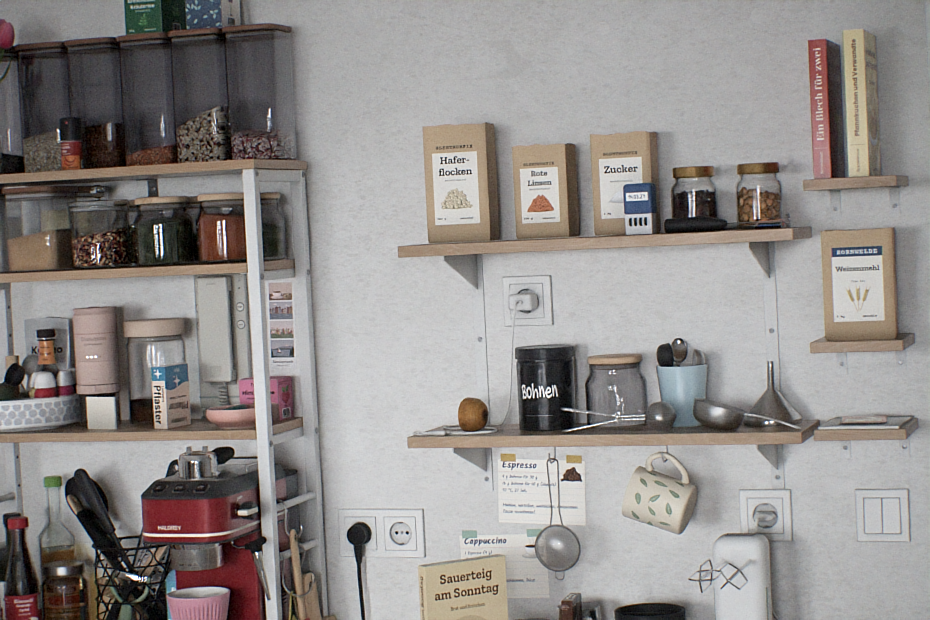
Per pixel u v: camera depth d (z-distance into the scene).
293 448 3.457
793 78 3.149
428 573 3.020
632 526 3.272
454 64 3.326
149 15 3.365
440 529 3.379
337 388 3.424
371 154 3.381
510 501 3.335
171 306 3.516
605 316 3.267
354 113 3.387
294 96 3.420
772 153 3.166
